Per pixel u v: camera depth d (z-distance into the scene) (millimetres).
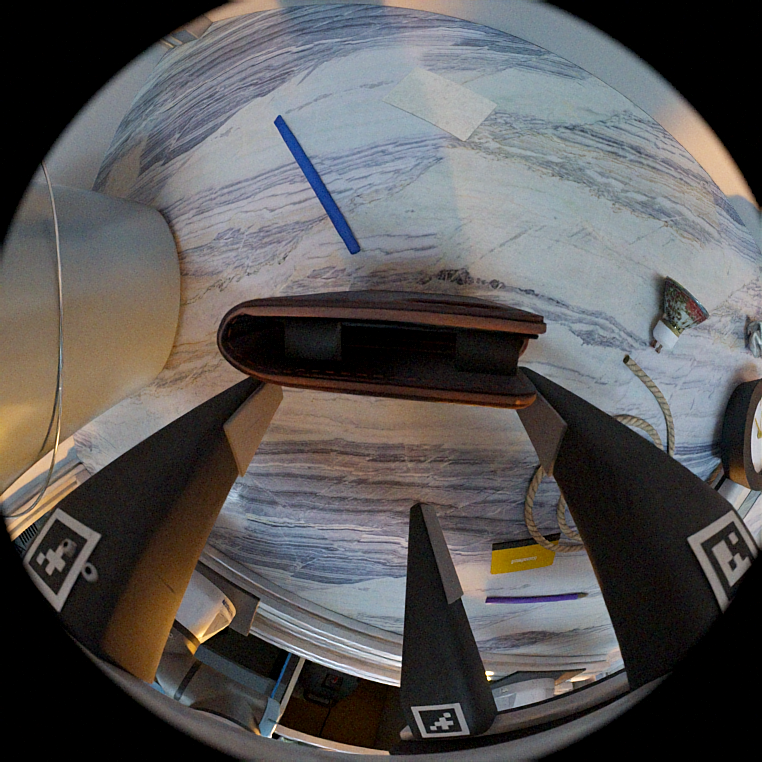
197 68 166
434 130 177
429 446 246
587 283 192
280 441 268
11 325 64
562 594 278
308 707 808
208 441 61
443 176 188
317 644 360
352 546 292
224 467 66
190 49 152
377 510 272
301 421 258
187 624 238
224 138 196
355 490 269
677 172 138
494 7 94
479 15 113
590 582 268
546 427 73
